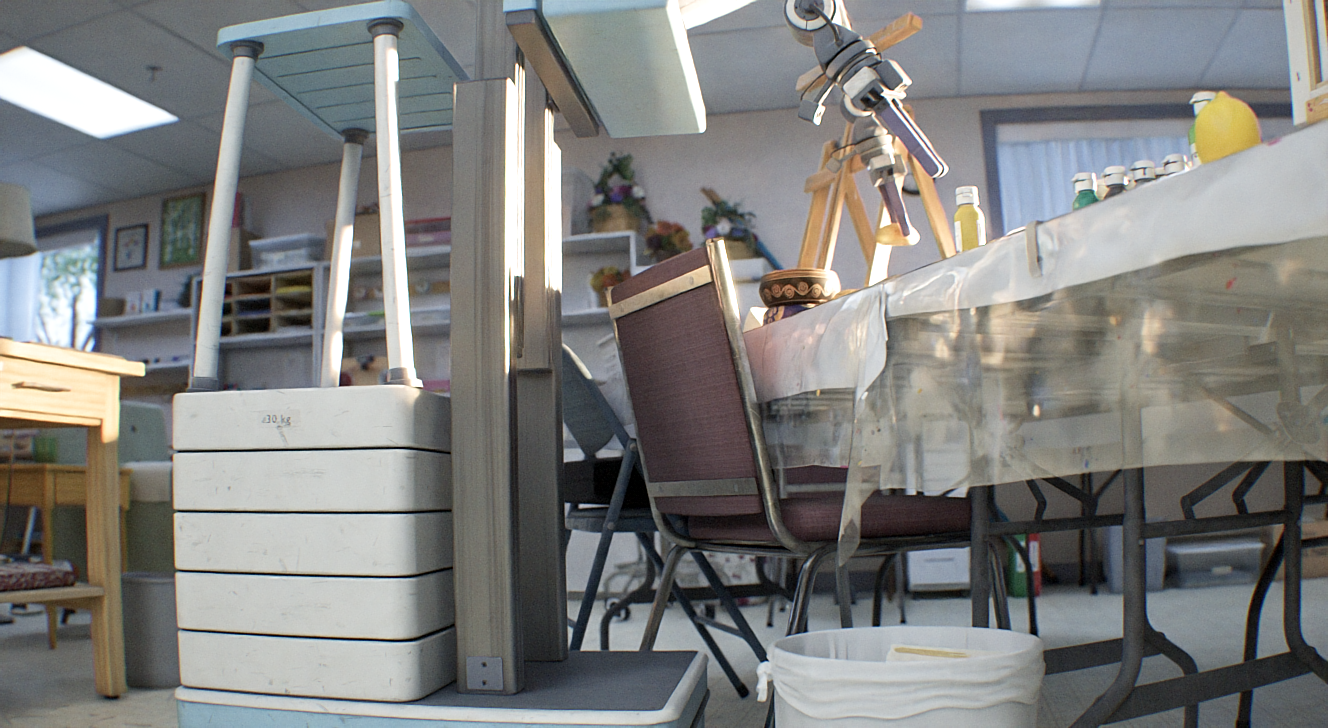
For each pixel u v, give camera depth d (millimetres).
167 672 2559
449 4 4063
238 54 1477
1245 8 3894
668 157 5523
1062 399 3002
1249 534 4655
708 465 1655
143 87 4605
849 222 5272
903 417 3135
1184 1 3905
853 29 4396
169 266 6233
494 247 1465
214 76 4581
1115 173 1167
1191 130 1093
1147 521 4238
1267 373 2393
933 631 1259
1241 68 4557
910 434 3414
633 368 1826
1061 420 3312
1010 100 5119
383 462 1373
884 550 1567
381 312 5515
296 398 1396
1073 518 1561
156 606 2560
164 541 3558
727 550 1784
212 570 1394
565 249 5460
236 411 1405
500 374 1449
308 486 1383
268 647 1372
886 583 5088
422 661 1383
